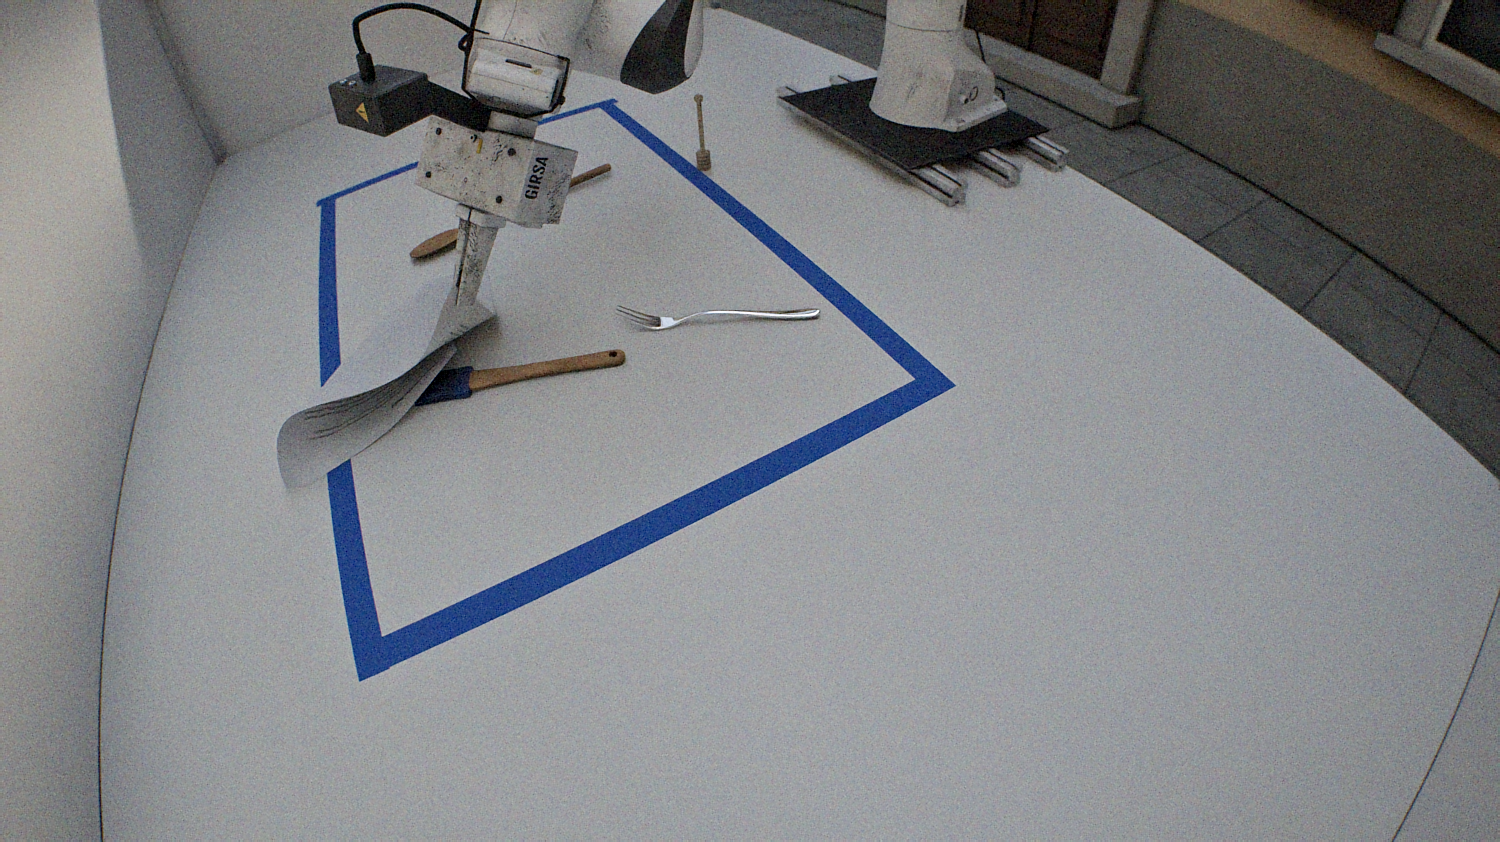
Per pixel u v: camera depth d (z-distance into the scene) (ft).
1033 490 1.573
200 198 3.102
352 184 2.980
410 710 1.206
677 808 1.089
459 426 1.780
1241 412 1.718
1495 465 4.491
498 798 1.088
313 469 1.654
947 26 2.493
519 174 1.517
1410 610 1.198
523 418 1.796
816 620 1.364
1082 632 1.299
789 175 2.722
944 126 2.777
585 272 2.274
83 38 1.868
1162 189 8.172
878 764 1.138
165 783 1.003
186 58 3.041
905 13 2.491
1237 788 1.003
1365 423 1.655
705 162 2.743
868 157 2.835
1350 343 5.869
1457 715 0.967
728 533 1.525
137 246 2.190
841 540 1.502
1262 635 1.232
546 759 1.151
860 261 2.264
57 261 1.539
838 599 1.397
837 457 1.673
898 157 2.585
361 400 1.859
